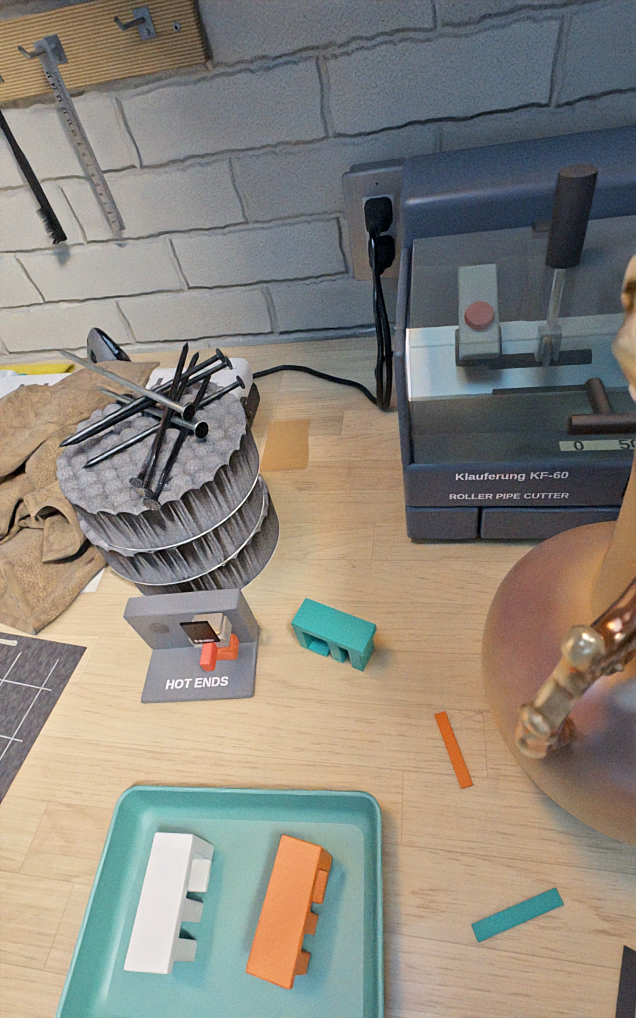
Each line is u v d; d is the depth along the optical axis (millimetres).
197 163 593
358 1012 272
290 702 389
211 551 412
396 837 322
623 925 280
